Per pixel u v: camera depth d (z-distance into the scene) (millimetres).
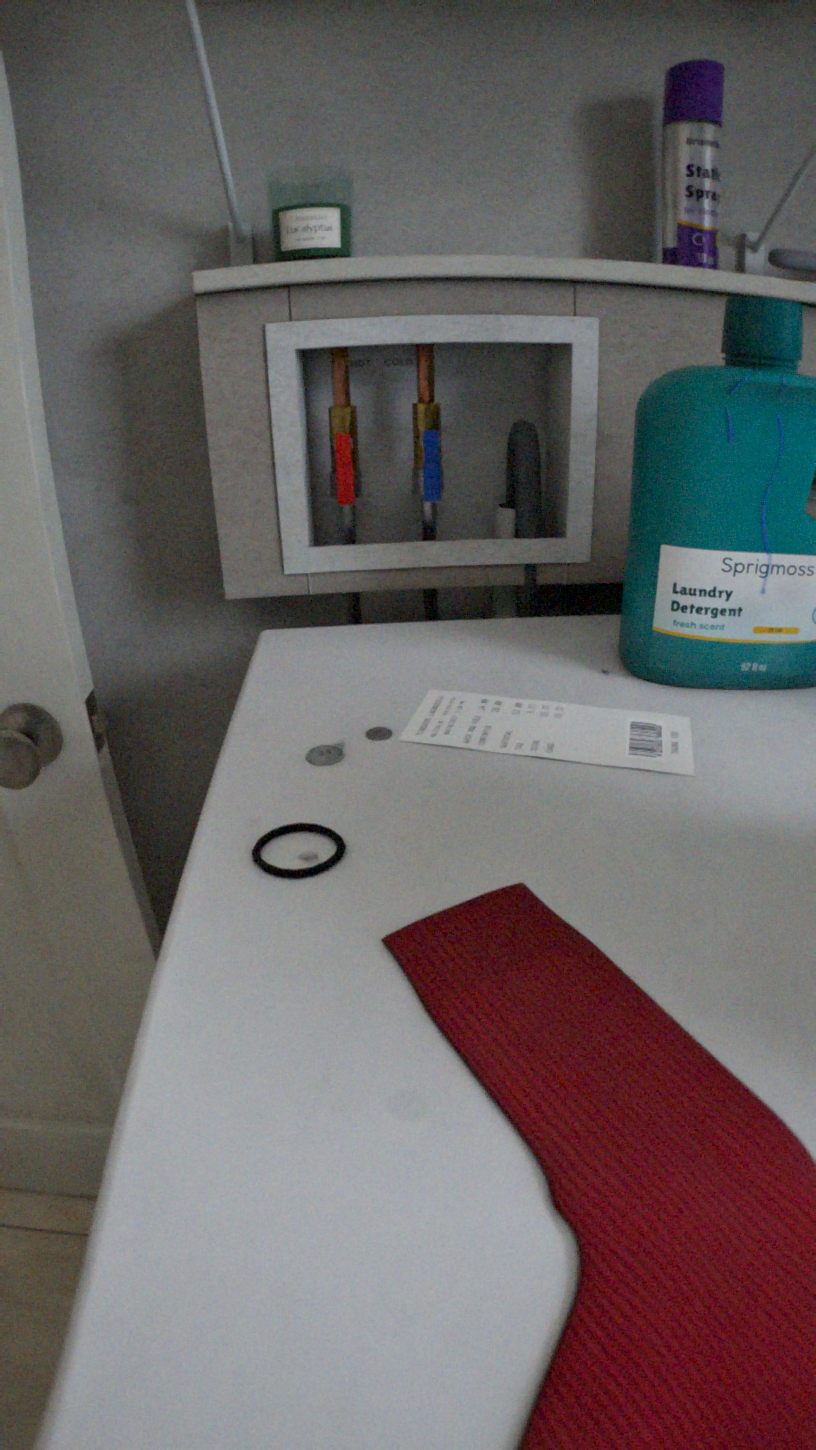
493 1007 282
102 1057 863
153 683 849
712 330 595
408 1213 209
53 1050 850
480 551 688
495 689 551
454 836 392
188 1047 271
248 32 528
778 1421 142
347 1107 247
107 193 592
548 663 591
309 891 356
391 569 696
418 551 686
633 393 624
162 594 799
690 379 450
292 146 584
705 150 528
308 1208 211
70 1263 950
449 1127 238
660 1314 168
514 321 589
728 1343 158
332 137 582
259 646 646
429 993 292
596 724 496
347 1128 239
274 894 355
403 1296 183
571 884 353
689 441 460
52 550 559
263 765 464
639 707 517
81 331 657
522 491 666
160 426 712
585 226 632
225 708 869
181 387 694
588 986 289
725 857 363
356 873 368
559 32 538
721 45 543
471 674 576
